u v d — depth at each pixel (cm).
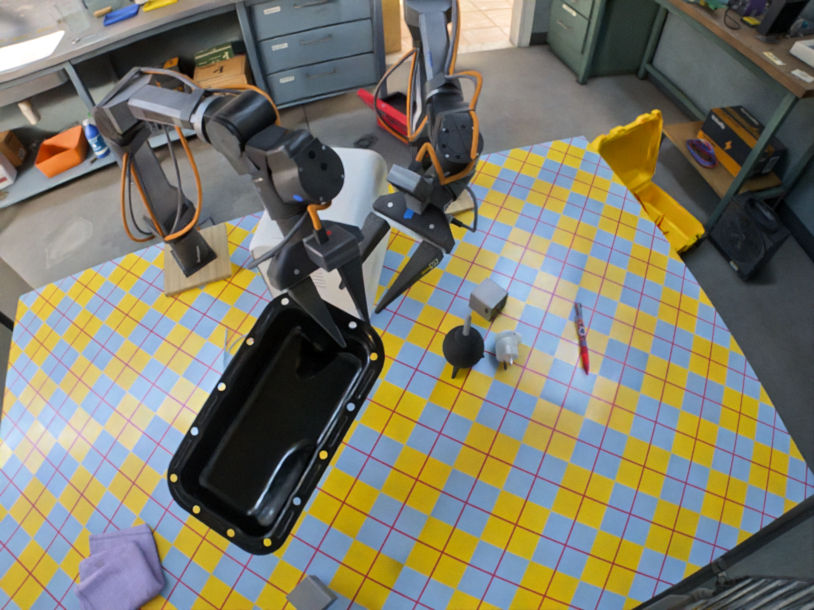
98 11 176.2
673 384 75.0
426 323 83.2
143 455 70.6
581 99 265.3
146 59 228.5
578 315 82.0
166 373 78.9
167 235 76.6
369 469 69.7
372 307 81.3
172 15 167.4
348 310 77.9
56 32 176.1
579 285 86.7
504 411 74.1
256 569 61.4
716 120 196.2
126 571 58.3
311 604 54.6
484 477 68.5
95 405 75.4
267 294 87.5
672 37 244.3
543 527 63.9
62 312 86.7
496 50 298.3
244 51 243.9
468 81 275.4
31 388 77.0
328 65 222.5
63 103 226.5
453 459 70.2
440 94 61.7
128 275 91.3
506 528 64.2
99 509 65.1
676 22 235.5
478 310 82.5
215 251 92.1
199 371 79.1
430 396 75.9
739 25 155.4
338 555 62.7
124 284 90.0
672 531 61.7
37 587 57.5
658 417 72.0
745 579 72.8
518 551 62.3
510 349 76.2
